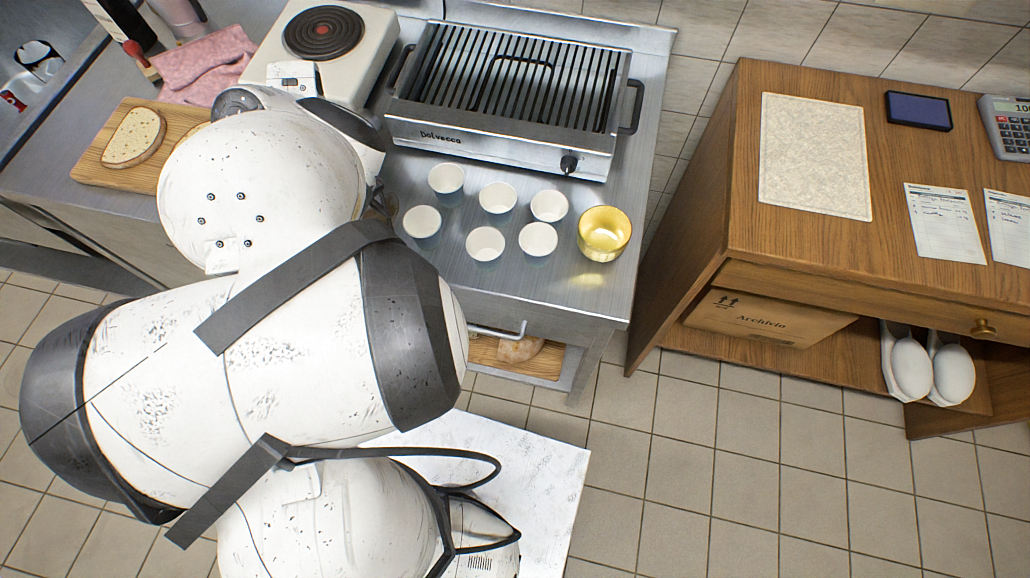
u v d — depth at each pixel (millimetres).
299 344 224
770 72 950
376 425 247
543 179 871
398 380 233
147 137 875
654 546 1421
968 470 1502
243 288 238
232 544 246
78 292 1779
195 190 248
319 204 276
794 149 867
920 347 1258
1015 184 834
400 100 838
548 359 1442
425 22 1047
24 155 902
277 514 247
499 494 836
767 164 853
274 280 233
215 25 979
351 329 230
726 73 1013
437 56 925
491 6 985
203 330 220
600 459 1523
